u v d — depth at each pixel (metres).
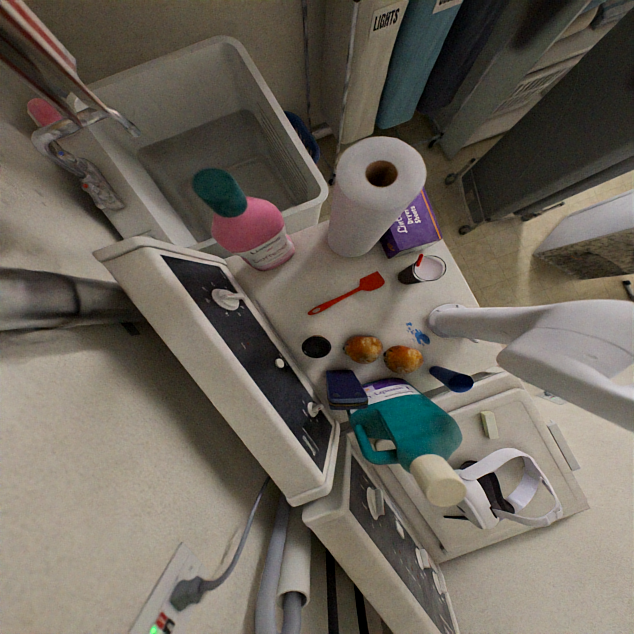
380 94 0.857
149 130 0.581
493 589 0.552
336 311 0.503
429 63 0.797
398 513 0.556
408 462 0.288
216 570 0.297
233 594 0.298
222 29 0.697
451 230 1.373
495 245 1.396
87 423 0.267
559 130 0.749
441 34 0.717
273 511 0.459
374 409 0.396
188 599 0.235
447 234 1.375
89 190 0.438
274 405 0.350
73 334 0.313
